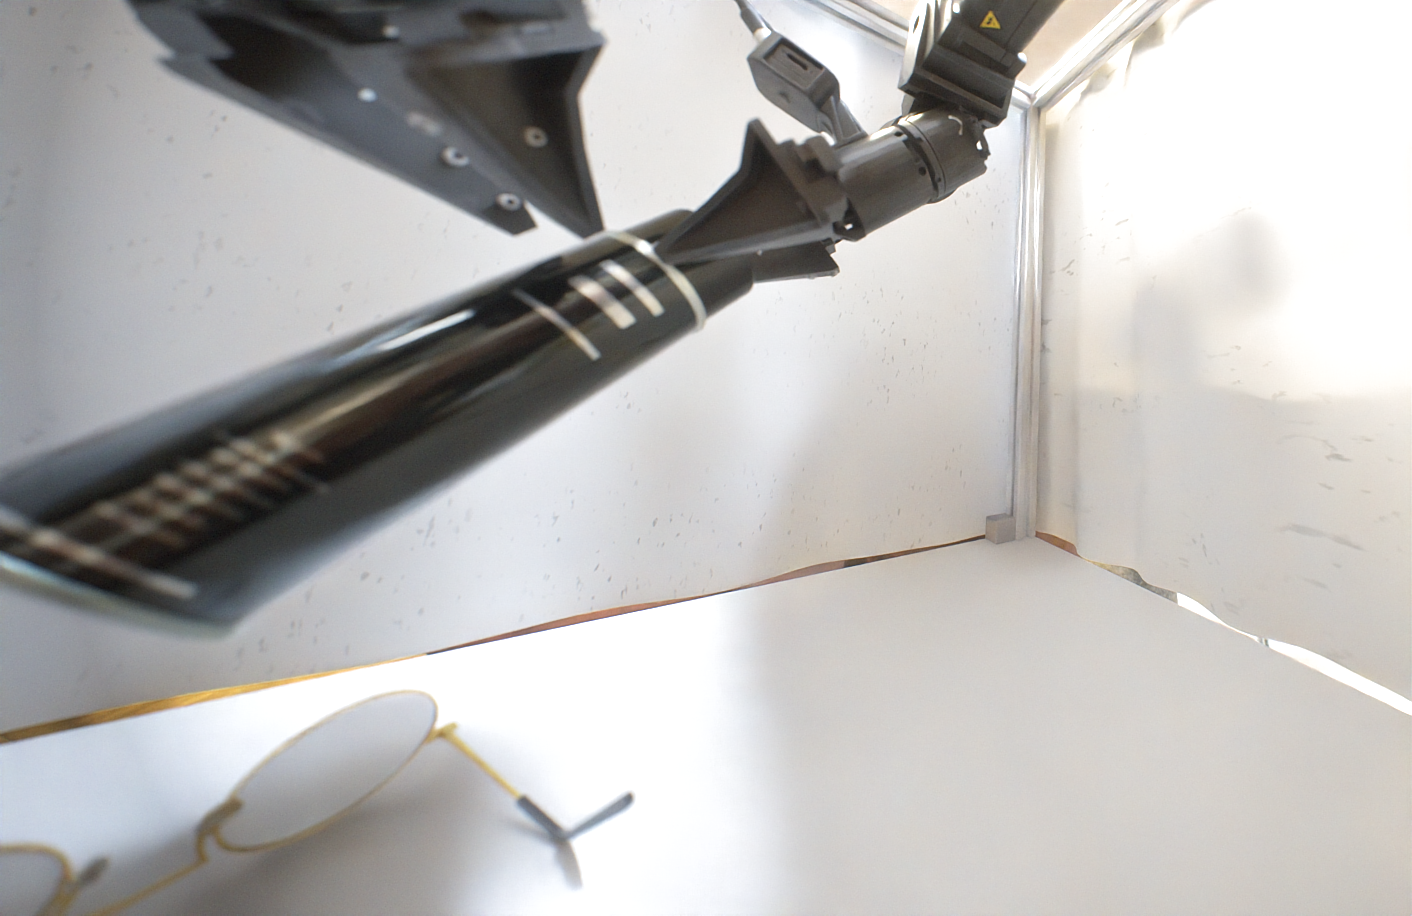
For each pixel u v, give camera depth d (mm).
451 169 178
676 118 413
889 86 553
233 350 264
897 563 448
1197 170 432
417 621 283
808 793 191
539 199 169
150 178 254
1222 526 356
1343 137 332
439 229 312
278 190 280
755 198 227
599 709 237
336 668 264
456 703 239
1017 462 547
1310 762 213
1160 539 412
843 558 455
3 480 106
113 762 198
